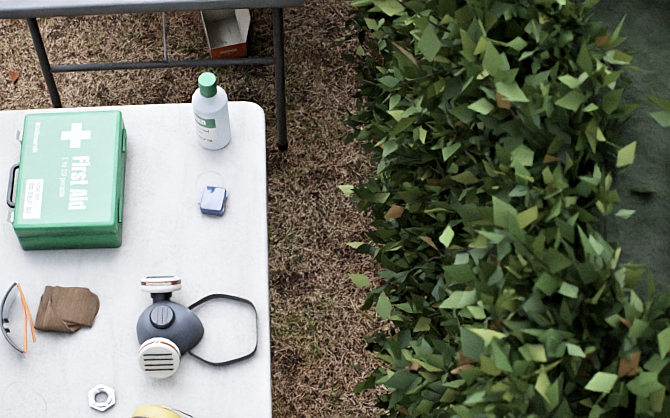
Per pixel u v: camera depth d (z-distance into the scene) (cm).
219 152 241.2
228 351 218.8
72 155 229.8
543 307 129.9
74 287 224.0
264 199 235.7
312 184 324.8
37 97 338.8
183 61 294.4
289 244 315.1
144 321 214.7
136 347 218.9
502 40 152.4
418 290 240.0
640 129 146.1
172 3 262.1
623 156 128.1
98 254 228.9
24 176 227.2
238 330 221.0
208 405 213.3
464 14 146.4
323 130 331.7
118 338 219.8
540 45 143.5
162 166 239.3
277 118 317.3
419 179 222.0
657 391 117.2
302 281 309.6
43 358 217.4
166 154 240.8
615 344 133.2
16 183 236.9
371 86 309.3
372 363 298.0
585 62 135.2
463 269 133.9
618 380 124.2
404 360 161.2
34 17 263.5
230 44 348.4
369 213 320.3
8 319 221.4
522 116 144.7
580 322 128.8
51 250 229.2
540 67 153.4
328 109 337.7
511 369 118.9
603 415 124.0
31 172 227.7
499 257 140.1
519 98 136.2
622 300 127.8
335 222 318.6
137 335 218.3
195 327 216.5
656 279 135.3
